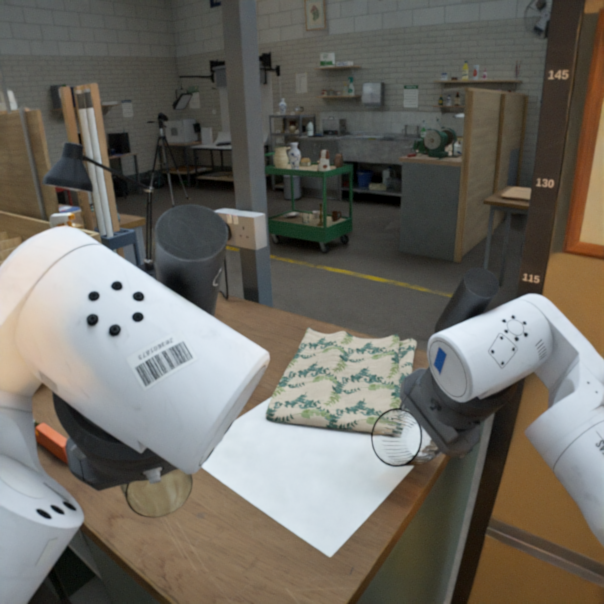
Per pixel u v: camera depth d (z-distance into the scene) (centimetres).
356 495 63.5
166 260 21.1
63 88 164.4
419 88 605.4
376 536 56.9
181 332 18.7
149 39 792.7
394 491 63.8
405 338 290.5
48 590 138.6
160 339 18.3
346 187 669.5
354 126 683.8
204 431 17.5
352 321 315.2
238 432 77.1
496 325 39.2
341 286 373.3
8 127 192.1
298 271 408.5
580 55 55.6
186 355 18.2
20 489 18.2
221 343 19.1
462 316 43.9
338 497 63.3
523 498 84.3
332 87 682.2
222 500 63.5
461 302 42.8
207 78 802.4
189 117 882.6
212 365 18.3
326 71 677.1
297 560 54.1
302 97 719.5
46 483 20.8
